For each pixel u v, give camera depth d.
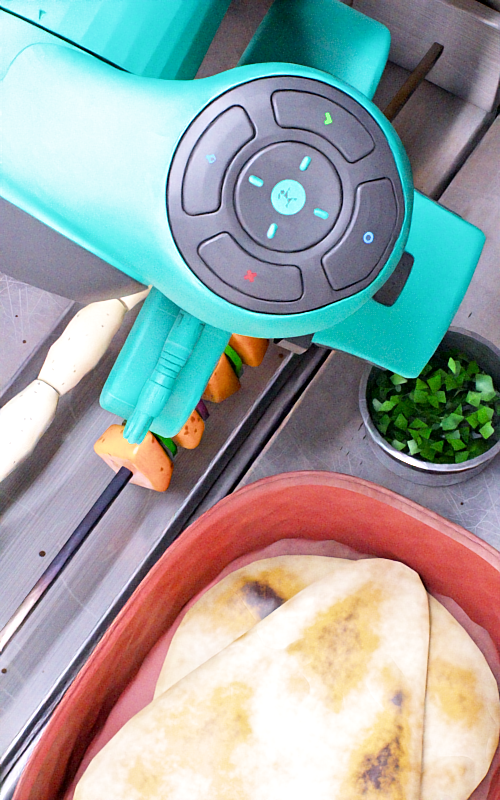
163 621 0.909
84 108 0.506
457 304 0.661
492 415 0.944
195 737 0.864
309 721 0.873
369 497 0.891
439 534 0.885
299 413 0.972
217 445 1.068
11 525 1.047
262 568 0.924
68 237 0.533
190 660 0.905
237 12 1.206
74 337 1.024
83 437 1.070
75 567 1.036
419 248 0.649
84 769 0.887
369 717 0.873
